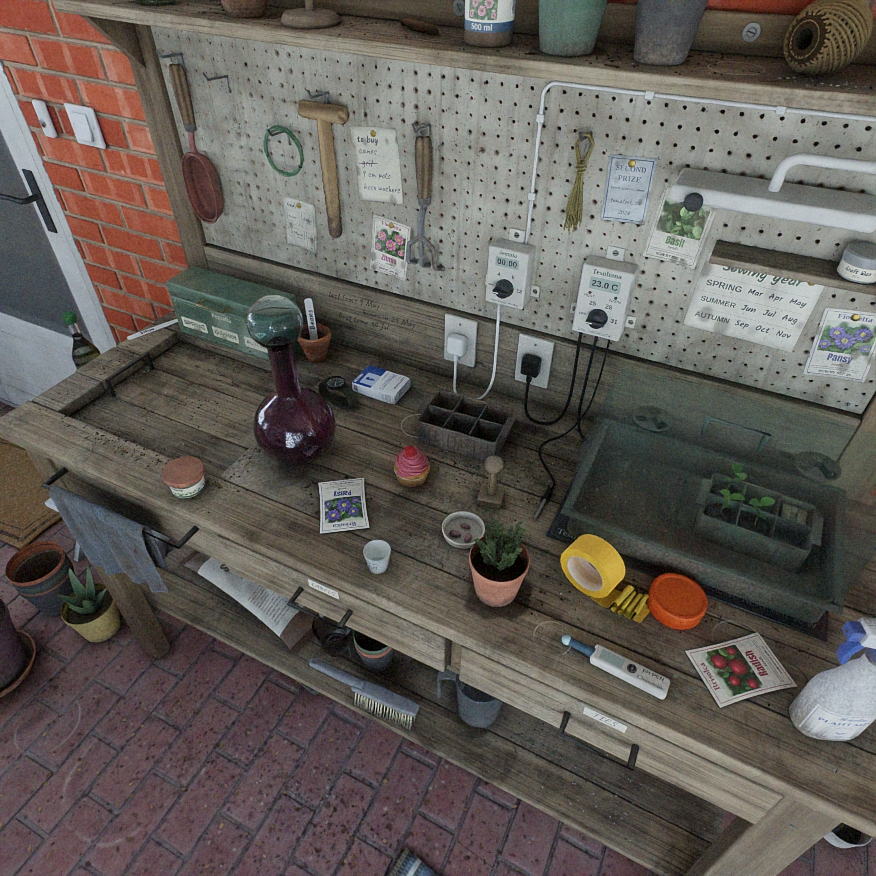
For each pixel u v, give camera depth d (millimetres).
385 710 1492
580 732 959
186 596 1720
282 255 1412
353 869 1463
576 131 1015
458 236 1181
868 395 1021
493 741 1442
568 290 1145
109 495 1282
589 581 978
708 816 1336
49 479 1273
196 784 1594
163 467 1176
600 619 945
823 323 984
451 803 1562
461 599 969
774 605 945
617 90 915
